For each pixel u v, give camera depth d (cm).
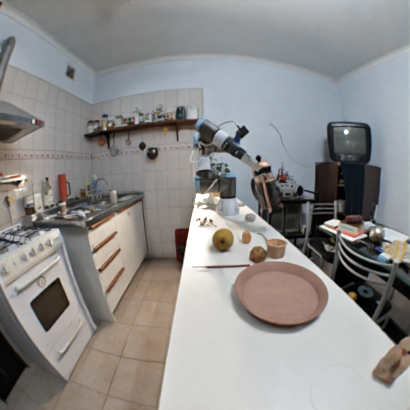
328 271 160.3
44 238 65.3
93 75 160.5
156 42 132.1
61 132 127.5
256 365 15.3
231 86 178.9
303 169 202.7
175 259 218.2
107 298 105.4
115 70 166.1
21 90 61.2
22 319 36.1
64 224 86.8
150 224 212.3
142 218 203.4
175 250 220.7
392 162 110.4
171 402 10.8
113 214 124.7
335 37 85.8
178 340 19.9
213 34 125.9
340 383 8.8
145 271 188.4
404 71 49.8
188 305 27.3
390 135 105.4
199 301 28.3
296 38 111.4
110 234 122.7
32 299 47.8
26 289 45.7
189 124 187.0
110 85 171.4
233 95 181.6
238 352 17.6
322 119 187.7
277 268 35.4
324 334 17.1
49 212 105.6
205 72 174.0
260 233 57.6
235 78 176.4
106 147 189.6
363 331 14.3
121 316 116.7
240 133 54.9
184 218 211.9
